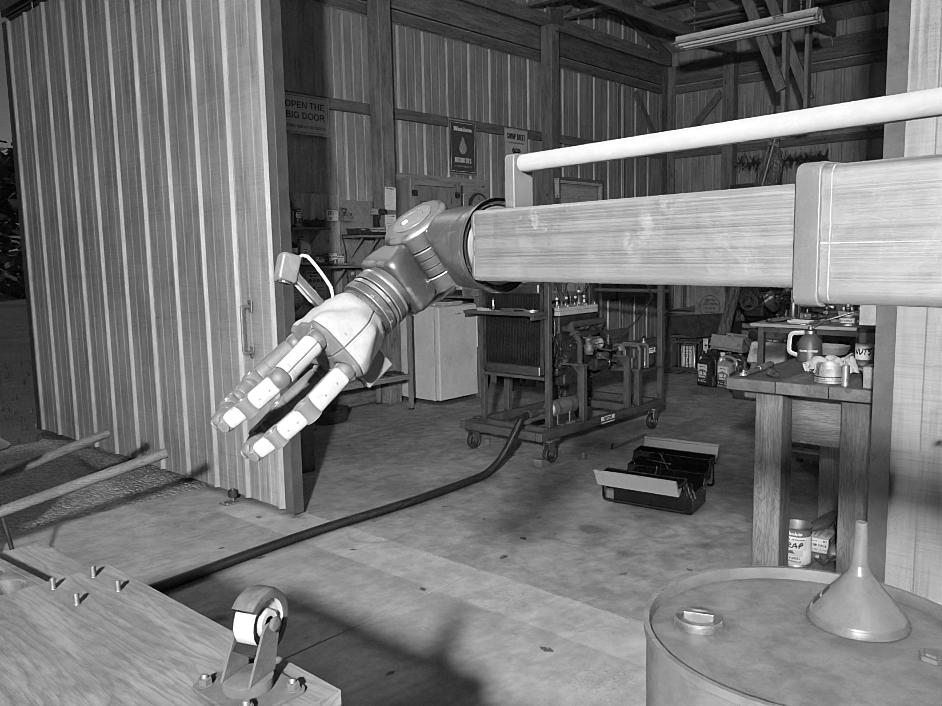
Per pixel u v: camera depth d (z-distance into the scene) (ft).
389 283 2.432
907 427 7.092
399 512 13.236
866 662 3.594
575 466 15.875
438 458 16.699
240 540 12.061
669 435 18.385
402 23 22.914
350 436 18.895
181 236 14.534
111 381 17.005
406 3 22.972
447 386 22.655
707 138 1.743
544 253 2.060
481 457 16.715
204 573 10.648
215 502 13.968
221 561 10.884
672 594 4.316
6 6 17.983
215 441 14.444
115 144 15.747
